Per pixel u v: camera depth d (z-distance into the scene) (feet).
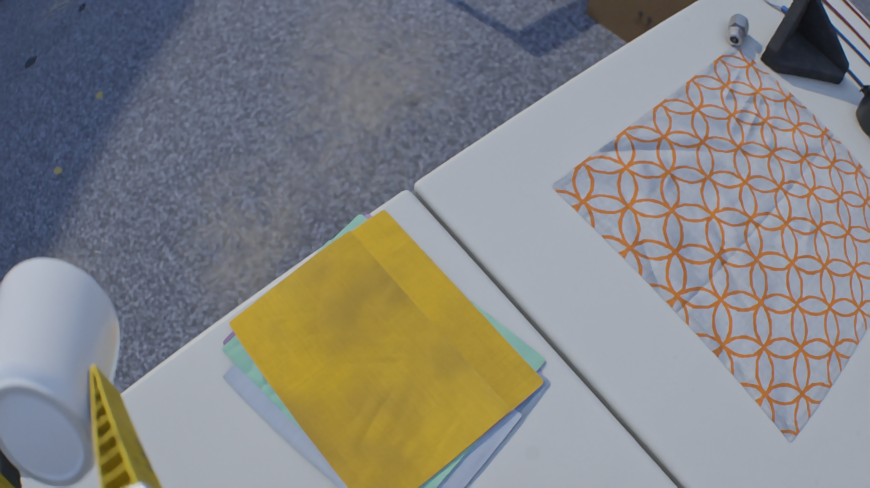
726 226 1.967
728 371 1.741
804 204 2.004
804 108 2.218
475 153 2.115
